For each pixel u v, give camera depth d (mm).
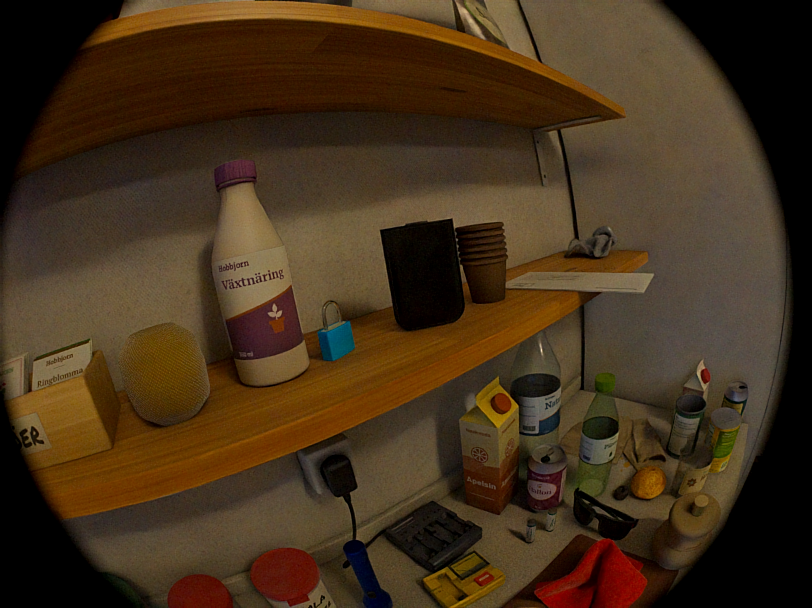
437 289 377
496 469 504
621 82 567
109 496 151
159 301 350
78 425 176
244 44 214
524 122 633
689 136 482
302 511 463
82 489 139
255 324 281
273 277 286
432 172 551
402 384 275
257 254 276
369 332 410
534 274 557
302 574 347
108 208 302
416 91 416
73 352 238
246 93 313
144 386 211
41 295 256
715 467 388
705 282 541
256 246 276
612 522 380
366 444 518
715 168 454
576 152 735
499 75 373
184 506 363
